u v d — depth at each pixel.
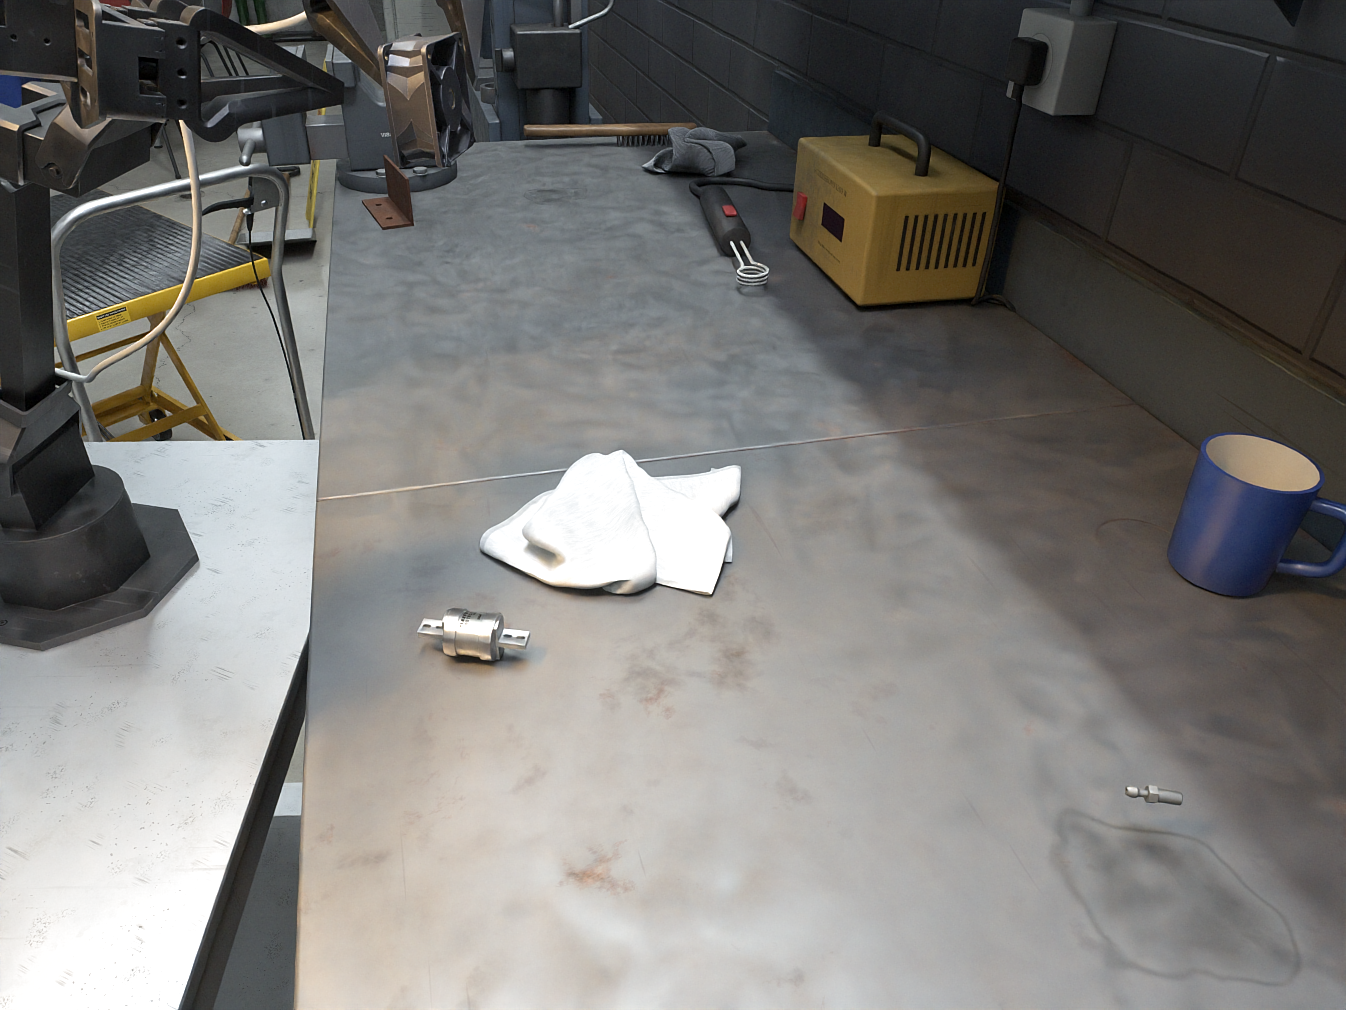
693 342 0.959
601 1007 0.413
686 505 0.685
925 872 0.472
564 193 1.345
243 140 1.301
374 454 0.774
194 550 0.919
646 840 0.483
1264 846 0.487
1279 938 0.444
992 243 1.008
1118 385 0.903
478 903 0.452
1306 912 0.456
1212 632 0.622
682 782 0.514
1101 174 0.929
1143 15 0.848
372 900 0.451
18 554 0.811
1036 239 0.994
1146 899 0.461
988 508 0.733
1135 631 0.622
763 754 0.531
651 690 0.569
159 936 0.606
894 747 0.537
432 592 0.636
